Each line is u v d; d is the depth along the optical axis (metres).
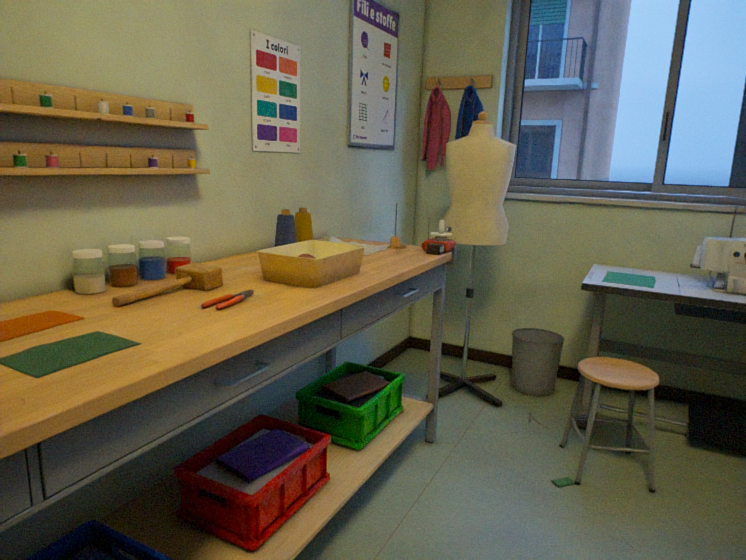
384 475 2.174
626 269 2.786
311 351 1.392
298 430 1.795
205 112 1.771
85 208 1.436
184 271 1.463
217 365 1.078
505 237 2.780
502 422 2.657
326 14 2.313
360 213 2.821
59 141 1.351
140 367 0.917
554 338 3.087
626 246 2.950
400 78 3.038
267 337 1.165
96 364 0.923
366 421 2.013
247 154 1.980
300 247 1.771
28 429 0.717
